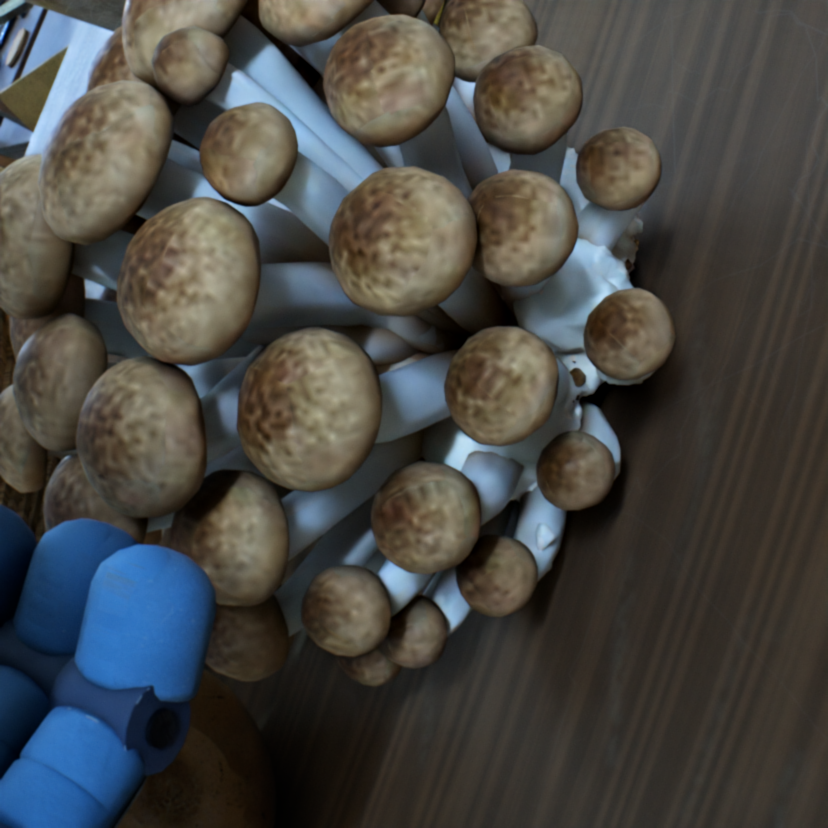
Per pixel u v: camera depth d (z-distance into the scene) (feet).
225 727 0.800
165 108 0.593
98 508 0.597
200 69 0.601
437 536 0.592
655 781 0.601
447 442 0.704
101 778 0.430
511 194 0.588
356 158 0.729
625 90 0.870
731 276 0.715
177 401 0.553
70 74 2.256
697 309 0.727
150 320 0.545
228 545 0.575
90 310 0.718
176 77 0.601
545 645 0.708
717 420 0.678
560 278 0.685
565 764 0.654
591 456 0.636
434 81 0.586
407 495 0.599
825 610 0.569
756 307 0.690
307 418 0.549
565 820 0.635
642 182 0.648
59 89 2.283
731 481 0.651
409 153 0.638
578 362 0.714
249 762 0.797
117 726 0.444
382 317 0.711
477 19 0.681
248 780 0.789
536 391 0.582
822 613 0.569
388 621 0.622
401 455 0.701
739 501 0.641
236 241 0.555
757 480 0.637
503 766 0.691
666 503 0.682
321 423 0.549
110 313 0.722
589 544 0.716
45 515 0.610
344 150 0.723
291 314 0.614
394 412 0.610
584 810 0.628
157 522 0.634
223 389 0.619
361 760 0.796
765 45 0.771
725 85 0.787
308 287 0.626
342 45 0.594
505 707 0.711
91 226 0.575
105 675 0.455
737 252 0.719
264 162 0.562
